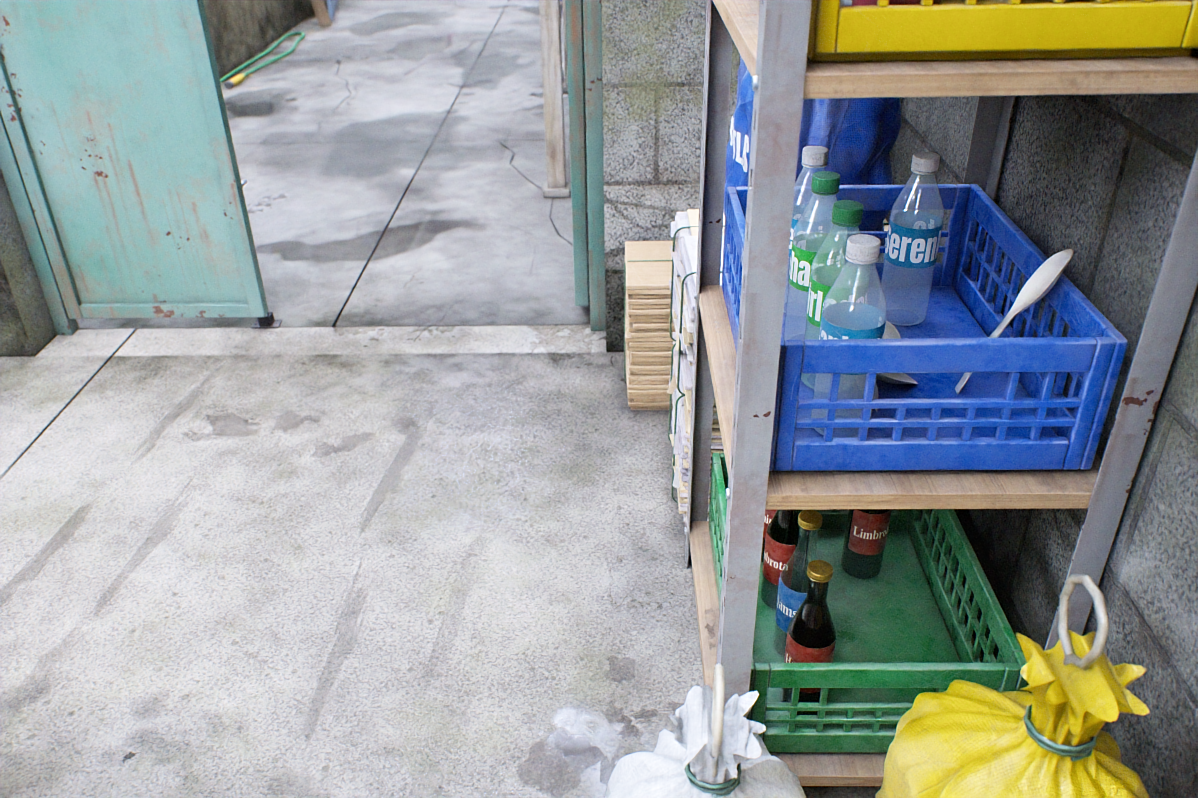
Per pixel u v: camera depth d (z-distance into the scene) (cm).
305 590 165.7
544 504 184.9
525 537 176.6
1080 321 101.0
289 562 172.0
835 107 140.6
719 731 77.2
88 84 218.1
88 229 236.0
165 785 132.9
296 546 175.7
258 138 397.2
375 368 231.3
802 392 114.8
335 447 202.8
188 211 233.2
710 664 139.1
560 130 319.3
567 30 213.2
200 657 153.0
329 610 161.4
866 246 95.8
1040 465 101.0
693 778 85.2
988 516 138.1
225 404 218.5
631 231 219.9
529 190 336.9
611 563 170.1
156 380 228.4
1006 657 120.9
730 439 109.1
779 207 84.0
